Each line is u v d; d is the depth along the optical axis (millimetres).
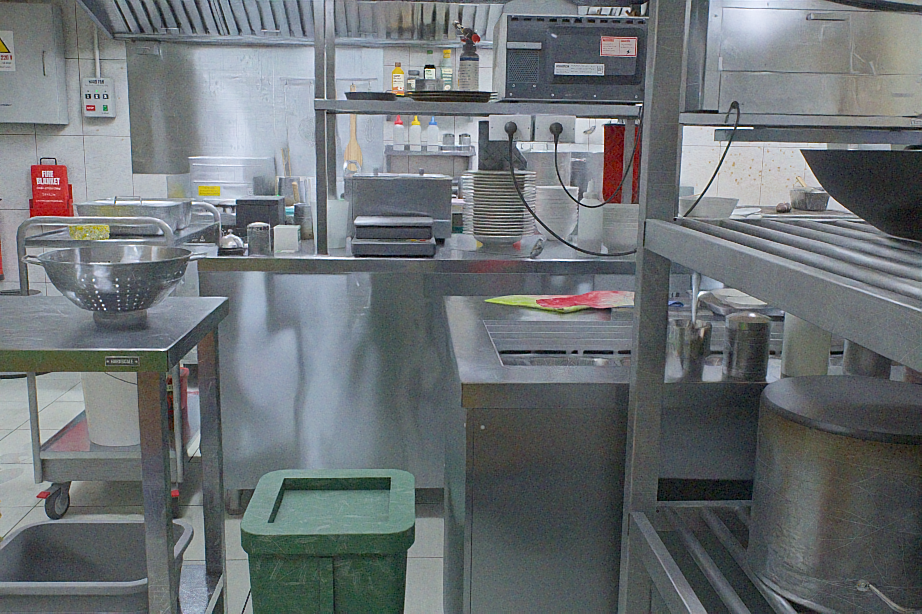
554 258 2748
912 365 565
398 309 2721
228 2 4383
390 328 2731
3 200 4829
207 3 4388
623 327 1786
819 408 1036
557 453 1345
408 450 2806
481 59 4844
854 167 918
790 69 2691
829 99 2708
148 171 4844
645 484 1273
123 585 1672
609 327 1784
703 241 966
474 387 1314
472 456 1338
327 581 1684
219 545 2031
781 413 1033
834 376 1183
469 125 4905
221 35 4639
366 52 4799
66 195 4800
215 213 3315
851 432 964
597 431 1342
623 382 1328
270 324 2706
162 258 1874
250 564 1692
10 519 2821
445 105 2643
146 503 1556
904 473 949
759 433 1094
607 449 1348
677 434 1351
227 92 4793
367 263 2686
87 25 4692
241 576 2478
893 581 972
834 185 972
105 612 1701
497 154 3162
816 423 990
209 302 1916
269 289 2686
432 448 2809
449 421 1828
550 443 1341
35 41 4558
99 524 1939
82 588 1666
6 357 1474
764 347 1351
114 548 1943
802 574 1021
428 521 2857
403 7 4440
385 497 1903
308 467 2796
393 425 2788
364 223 2776
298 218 3168
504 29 2652
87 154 4812
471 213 3091
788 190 5079
